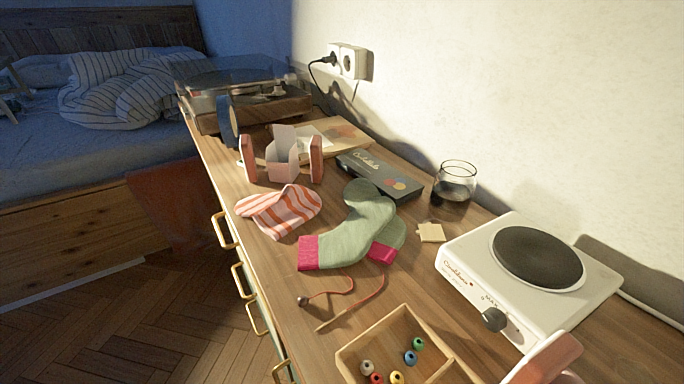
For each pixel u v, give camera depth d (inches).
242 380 37.09
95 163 44.58
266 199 20.79
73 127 52.59
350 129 29.92
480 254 13.87
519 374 9.00
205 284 49.32
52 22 82.46
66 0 83.11
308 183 23.15
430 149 24.36
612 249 15.27
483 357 12.09
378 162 24.19
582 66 13.86
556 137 15.83
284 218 19.08
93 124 49.39
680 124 11.76
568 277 12.32
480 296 12.78
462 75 19.53
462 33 18.55
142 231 49.03
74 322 43.62
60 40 85.26
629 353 12.23
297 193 19.94
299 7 35.80
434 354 12.04
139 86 50.09
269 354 39.76
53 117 56.81
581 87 14.16
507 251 13.56
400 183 21.52
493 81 17.83
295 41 39.88
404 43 23.03
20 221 39.11
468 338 12.76
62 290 48.08
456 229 18.64
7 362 38.90
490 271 13.02
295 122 34.07
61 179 43.28
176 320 43.89
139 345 40.78
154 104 51.27
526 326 11.08
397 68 24.60
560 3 13.80
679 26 10.97
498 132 18.63
